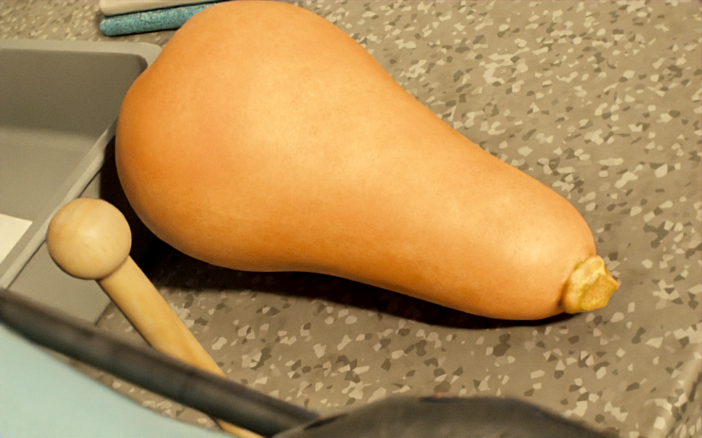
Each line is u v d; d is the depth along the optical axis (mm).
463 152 276
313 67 283
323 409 117
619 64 329
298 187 276
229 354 313
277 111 278
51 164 401
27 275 315
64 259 183
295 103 278
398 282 278
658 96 315
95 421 54
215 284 334
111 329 338
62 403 54
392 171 271
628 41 334
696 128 302
